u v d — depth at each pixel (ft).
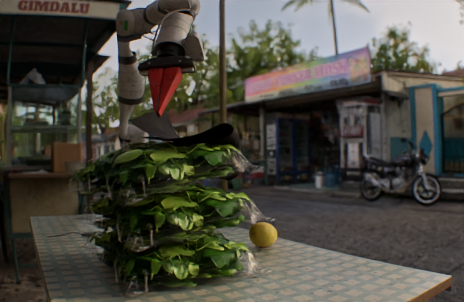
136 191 2.012
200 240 2.287
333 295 1.836
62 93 9.502
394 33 75.723
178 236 1.993
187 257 2.091
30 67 13.571
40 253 2.584
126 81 4.064
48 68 13.973
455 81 34.726
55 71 14.132
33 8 7.560
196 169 2.213
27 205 8.186
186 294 1.921
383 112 27.478
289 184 40.333
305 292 1.912
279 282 2.101
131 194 1.983
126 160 2.018
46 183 8.450
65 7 7.971
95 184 2.412
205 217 2.200
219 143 2.375
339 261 2.467
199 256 2.104
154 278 2.065
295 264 2.459
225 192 2.386
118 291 1.920
